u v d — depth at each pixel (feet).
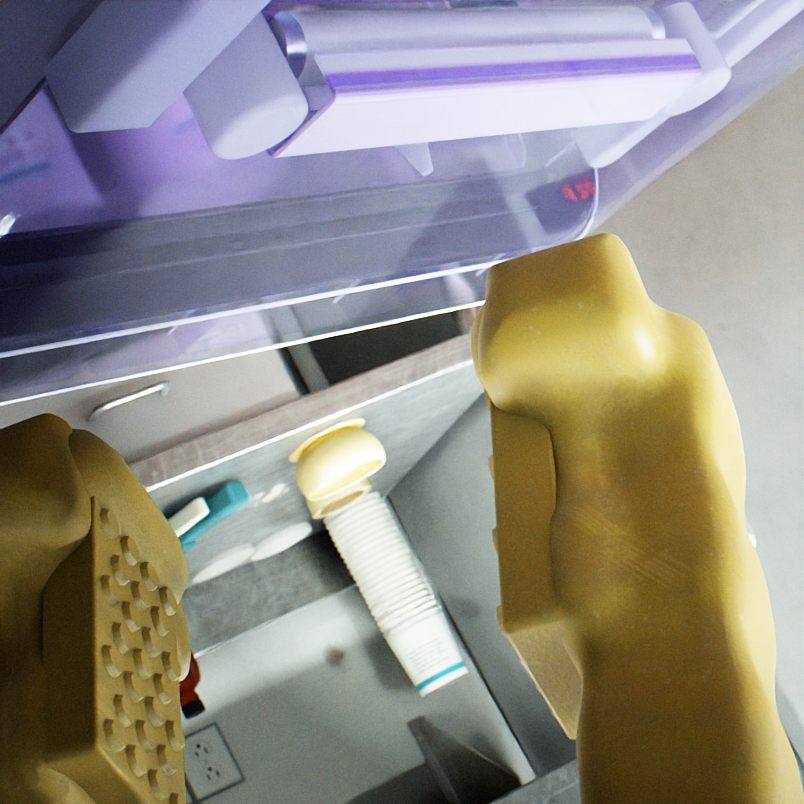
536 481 0.557
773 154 9.714
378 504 9.937
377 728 9.919
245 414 7.998
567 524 0.541
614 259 0.589
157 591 0.625
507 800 9.129
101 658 0.555
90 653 0.552
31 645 0.561
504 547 0.542
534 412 0.575
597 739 0.493
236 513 8.720
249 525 9.101
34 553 0.579
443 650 9.724
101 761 0.530
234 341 8.129
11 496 0.576
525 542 0.542
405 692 10.089
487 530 9.807
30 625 0.568
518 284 0.583
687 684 0.499
